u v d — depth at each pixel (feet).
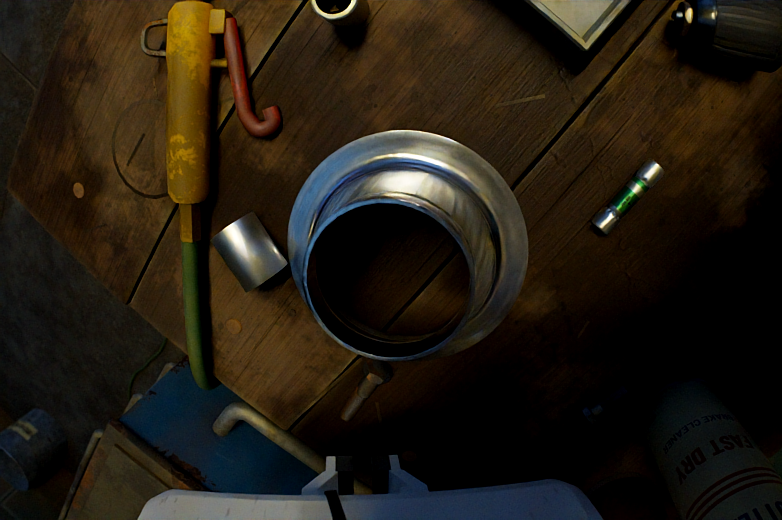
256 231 0.917
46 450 5.490
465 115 0.851
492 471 1.105
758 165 0.769
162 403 1.308
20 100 4.245
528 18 0.765
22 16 3.916
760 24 0.573
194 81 0.824
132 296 1.138
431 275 0.967
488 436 1.071
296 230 0.972
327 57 0.856
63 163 1.031
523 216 0.892
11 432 5.216
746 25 0.584
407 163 0.880
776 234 0.802
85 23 0.903
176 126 0.844
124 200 1.031
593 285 0.911
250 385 1.140
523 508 0.576
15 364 5.658
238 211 0.990
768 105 0.727
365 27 0.827
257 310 1.062
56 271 4.885
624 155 0.820
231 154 0.951
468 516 0.566
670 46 0.737
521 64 0.803
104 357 5.166
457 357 1.014
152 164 0.988
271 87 0.892
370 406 1.095
